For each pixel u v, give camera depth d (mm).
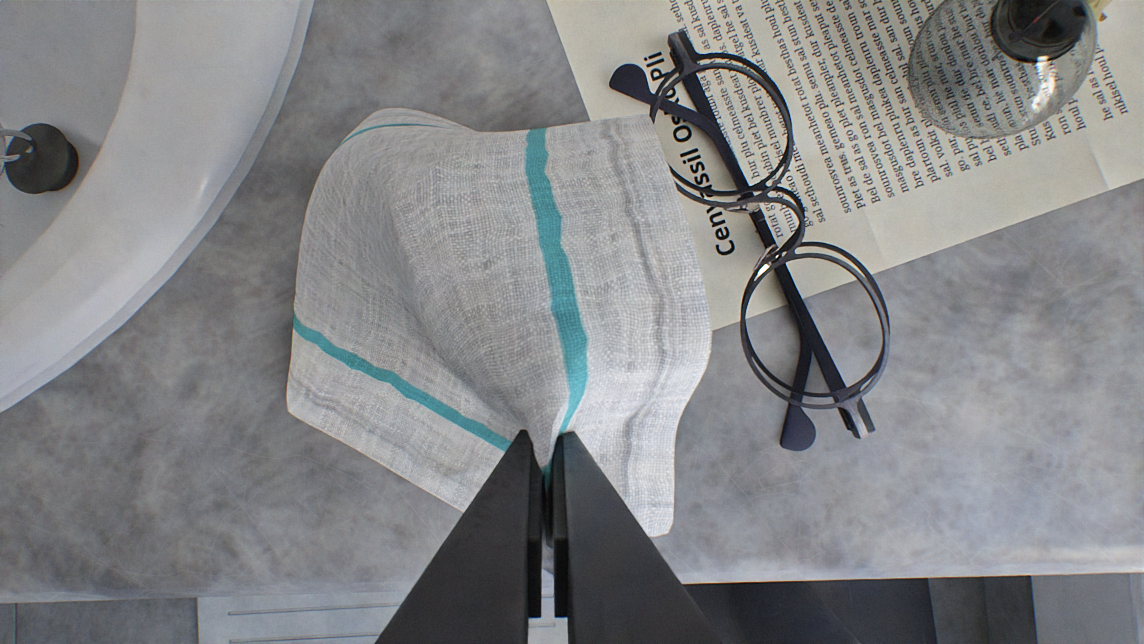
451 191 136
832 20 218
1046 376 207
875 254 212
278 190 227
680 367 121
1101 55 211
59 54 356
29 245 351
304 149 227
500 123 223
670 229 127
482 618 77
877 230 213
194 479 223
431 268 134
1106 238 208
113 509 224
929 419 208
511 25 225
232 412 223
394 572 217
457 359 135
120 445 225
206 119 214
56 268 214
